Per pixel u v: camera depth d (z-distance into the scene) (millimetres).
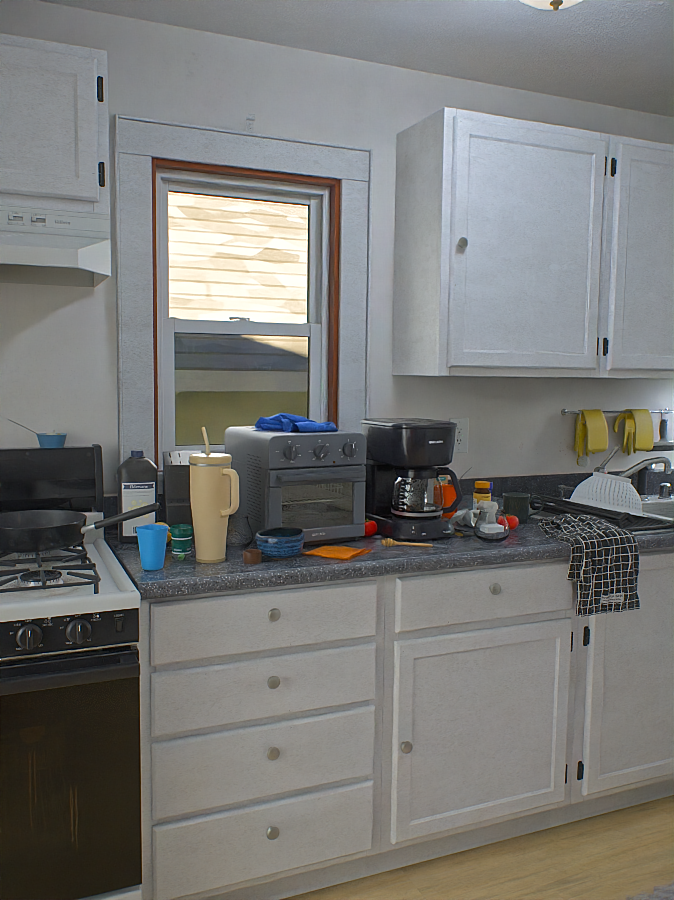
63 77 1874
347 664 1989
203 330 2429
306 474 2066
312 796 1987
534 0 1806
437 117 2331
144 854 1846
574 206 2490
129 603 1661
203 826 1877
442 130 2307
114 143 2214
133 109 2242
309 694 1954
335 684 1980
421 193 2429
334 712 2001
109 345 2276
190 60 2291
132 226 2252
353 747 2018
